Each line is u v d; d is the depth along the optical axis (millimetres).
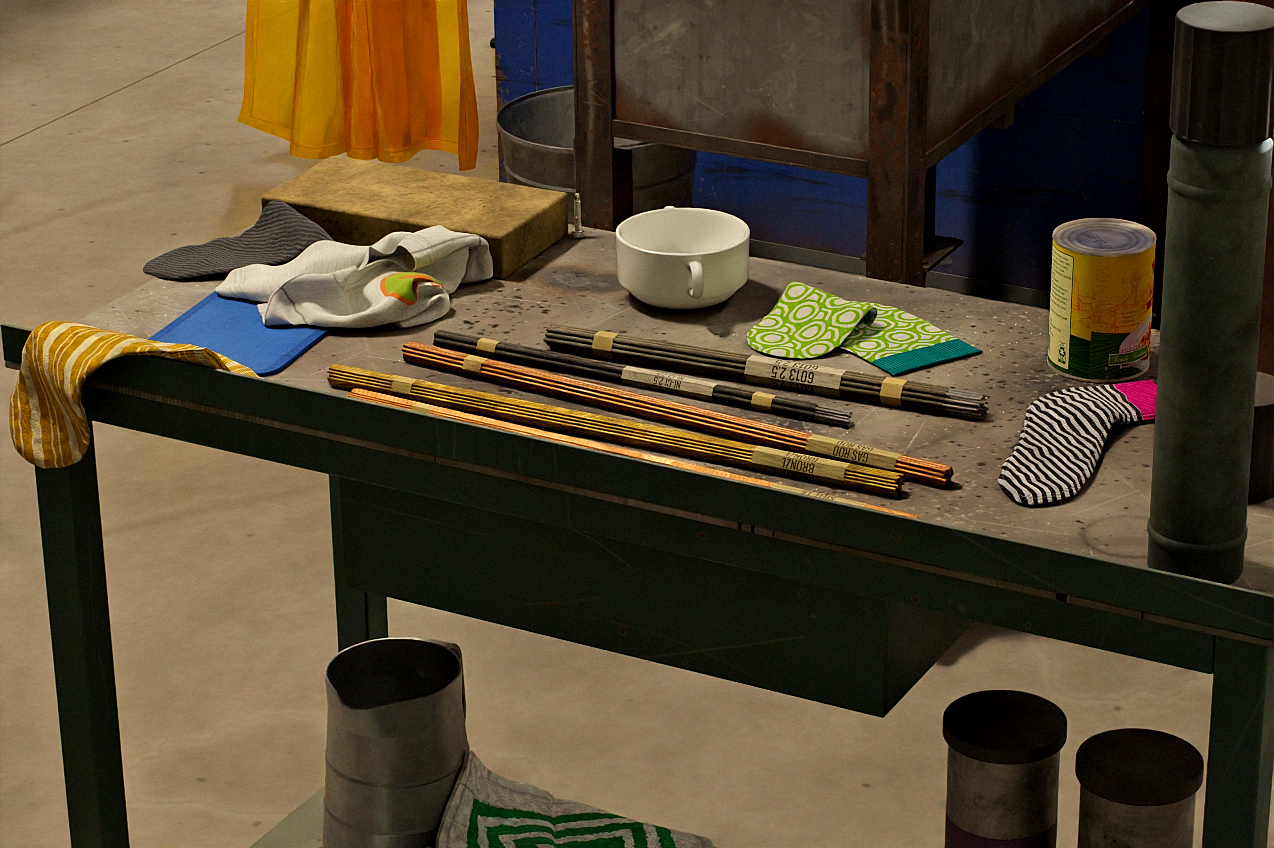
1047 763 2293
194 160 5282
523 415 2333
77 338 2406
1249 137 1961
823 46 3469
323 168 2734
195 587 3876
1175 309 2020
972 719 2311
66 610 2537
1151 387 2365
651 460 2250
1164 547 2083
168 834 3359
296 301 2509
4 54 5817
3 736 3551
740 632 2277
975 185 4629
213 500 4097
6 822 3385
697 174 4845
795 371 2382
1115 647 2093
